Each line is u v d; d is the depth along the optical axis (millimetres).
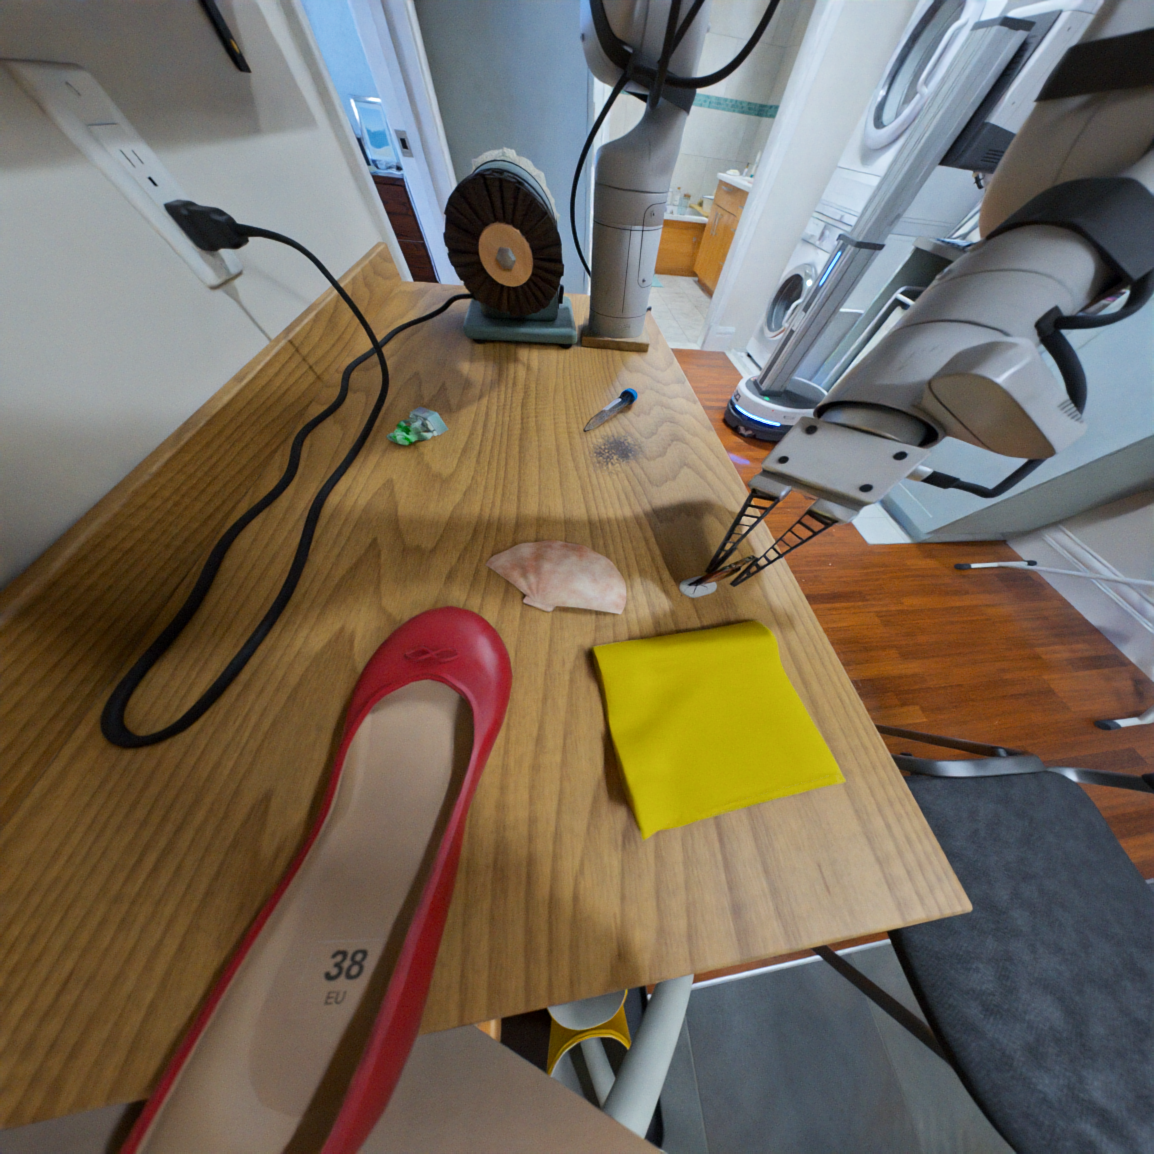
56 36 198
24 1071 119
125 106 229
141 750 175
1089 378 952
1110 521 1266
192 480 241
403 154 961
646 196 365
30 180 184
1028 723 1054
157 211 239
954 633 1230
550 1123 119
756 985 677
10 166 178
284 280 357
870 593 1304
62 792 163
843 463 186
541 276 380
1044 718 1069
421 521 283
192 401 258
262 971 127
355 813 160
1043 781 546
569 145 1059
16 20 183
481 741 168
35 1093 116
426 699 194
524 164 429
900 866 176
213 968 136
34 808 158
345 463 307
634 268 427
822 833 181
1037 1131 357
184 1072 104
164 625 213
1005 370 119
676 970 147
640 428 398
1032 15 767
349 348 439
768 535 312
